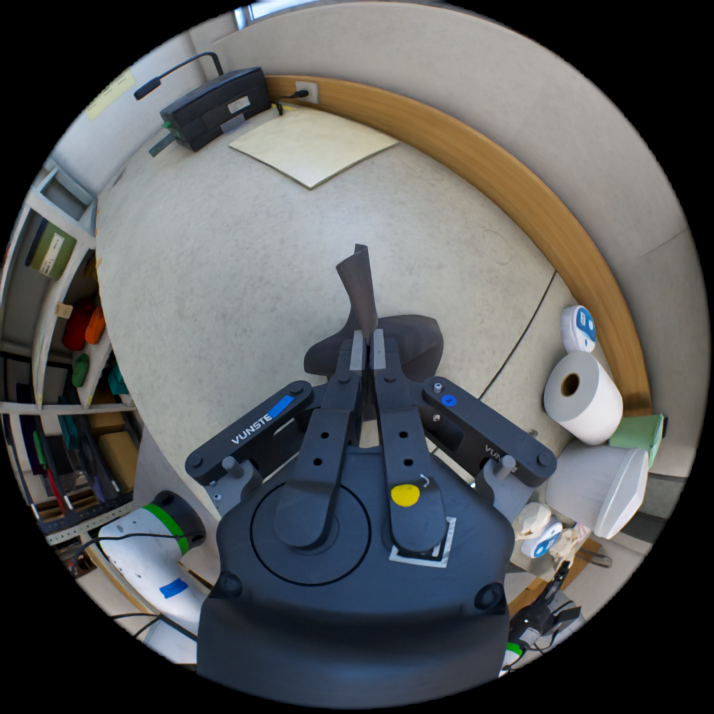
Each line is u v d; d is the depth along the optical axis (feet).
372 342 0.369
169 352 0.758
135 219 0.870
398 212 0.830
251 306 0.779
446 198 0.846
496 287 0.791
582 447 0.598
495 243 0.818
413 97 0.629
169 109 0.488
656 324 0.323
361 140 0.872
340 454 0.189
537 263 0.811
